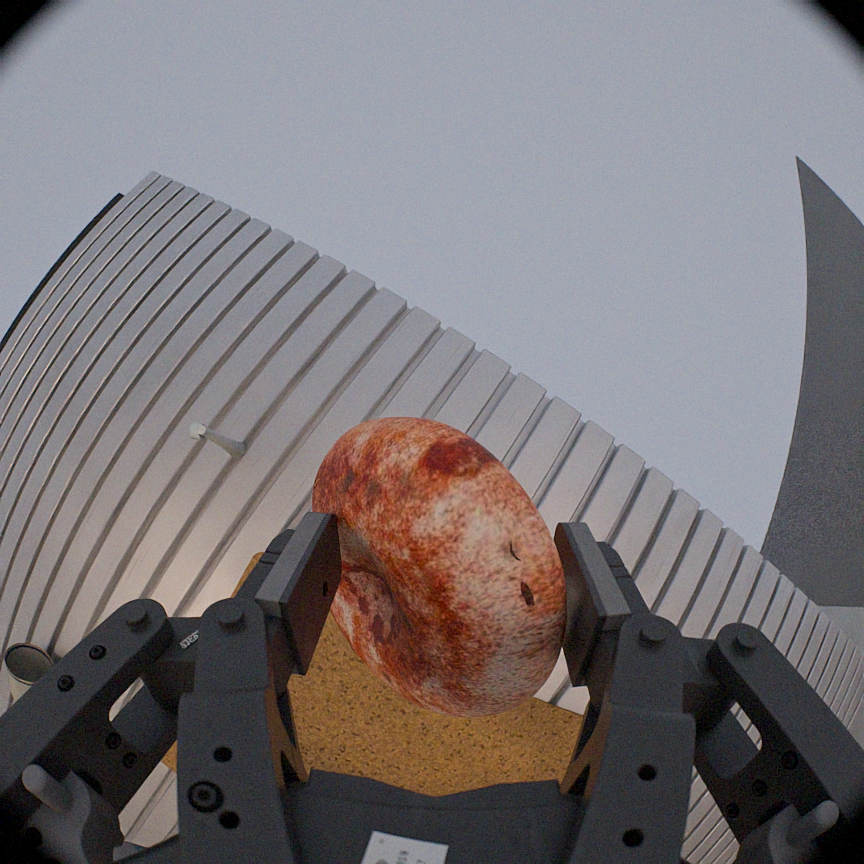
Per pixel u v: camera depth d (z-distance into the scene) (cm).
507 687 7.9
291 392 35.9
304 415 35.3
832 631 30.7
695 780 26.5
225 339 36.9
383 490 8.9
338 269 39.4
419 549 8.2
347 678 29.3
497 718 28.8
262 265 39.4
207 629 5.7
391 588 9.2
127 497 33.2
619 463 35.5
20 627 26.7
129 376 35.5
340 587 11.4
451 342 37.7
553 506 34.2
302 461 34.2
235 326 37.3
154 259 40.1
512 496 8.1
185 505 32.6
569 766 5.3
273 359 36.5
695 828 24.3
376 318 38.1
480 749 27.9
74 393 35.2
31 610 27.6
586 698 29.7
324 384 36.1
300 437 35.7
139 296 38.1
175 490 32.9
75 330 37.4
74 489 32.0
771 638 30.9
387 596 10.7
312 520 9.6
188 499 32.7
